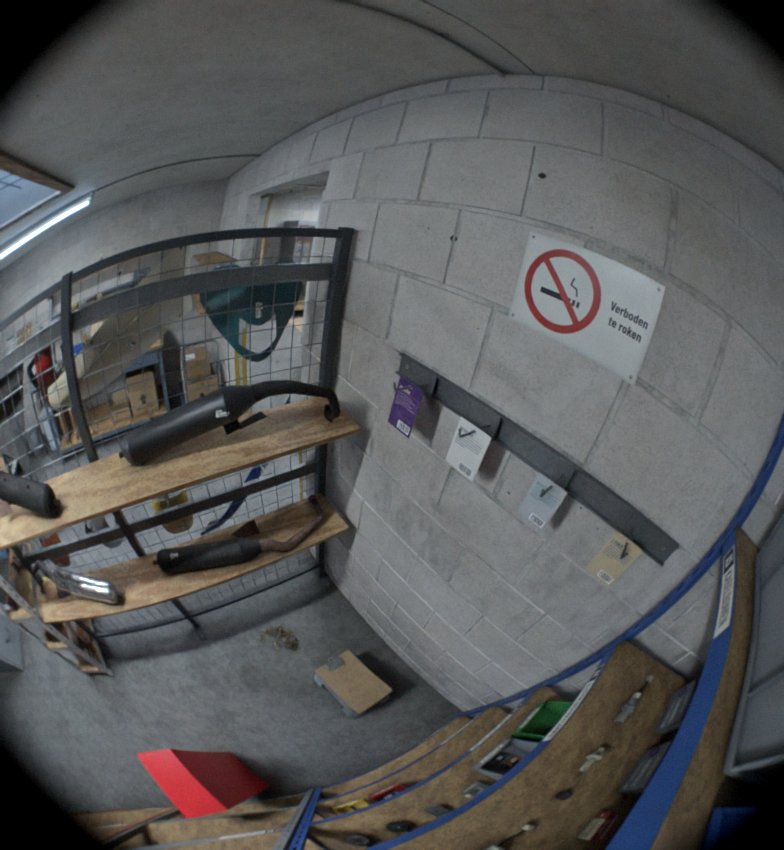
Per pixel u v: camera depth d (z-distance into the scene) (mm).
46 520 294
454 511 908
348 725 1041
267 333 5101
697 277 314
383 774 698
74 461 1683
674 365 407
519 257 585
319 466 1371
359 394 1117
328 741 907
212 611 1404
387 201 807
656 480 471
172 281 627
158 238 2031
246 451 848
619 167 335
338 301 1026
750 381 267
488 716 849
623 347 477
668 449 444
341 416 1095
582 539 620
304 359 1378
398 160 721
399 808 242
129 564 775
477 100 465
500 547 807
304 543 1198
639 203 346
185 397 2574
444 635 1111
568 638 673
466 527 886
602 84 194
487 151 531
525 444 687
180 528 1094
